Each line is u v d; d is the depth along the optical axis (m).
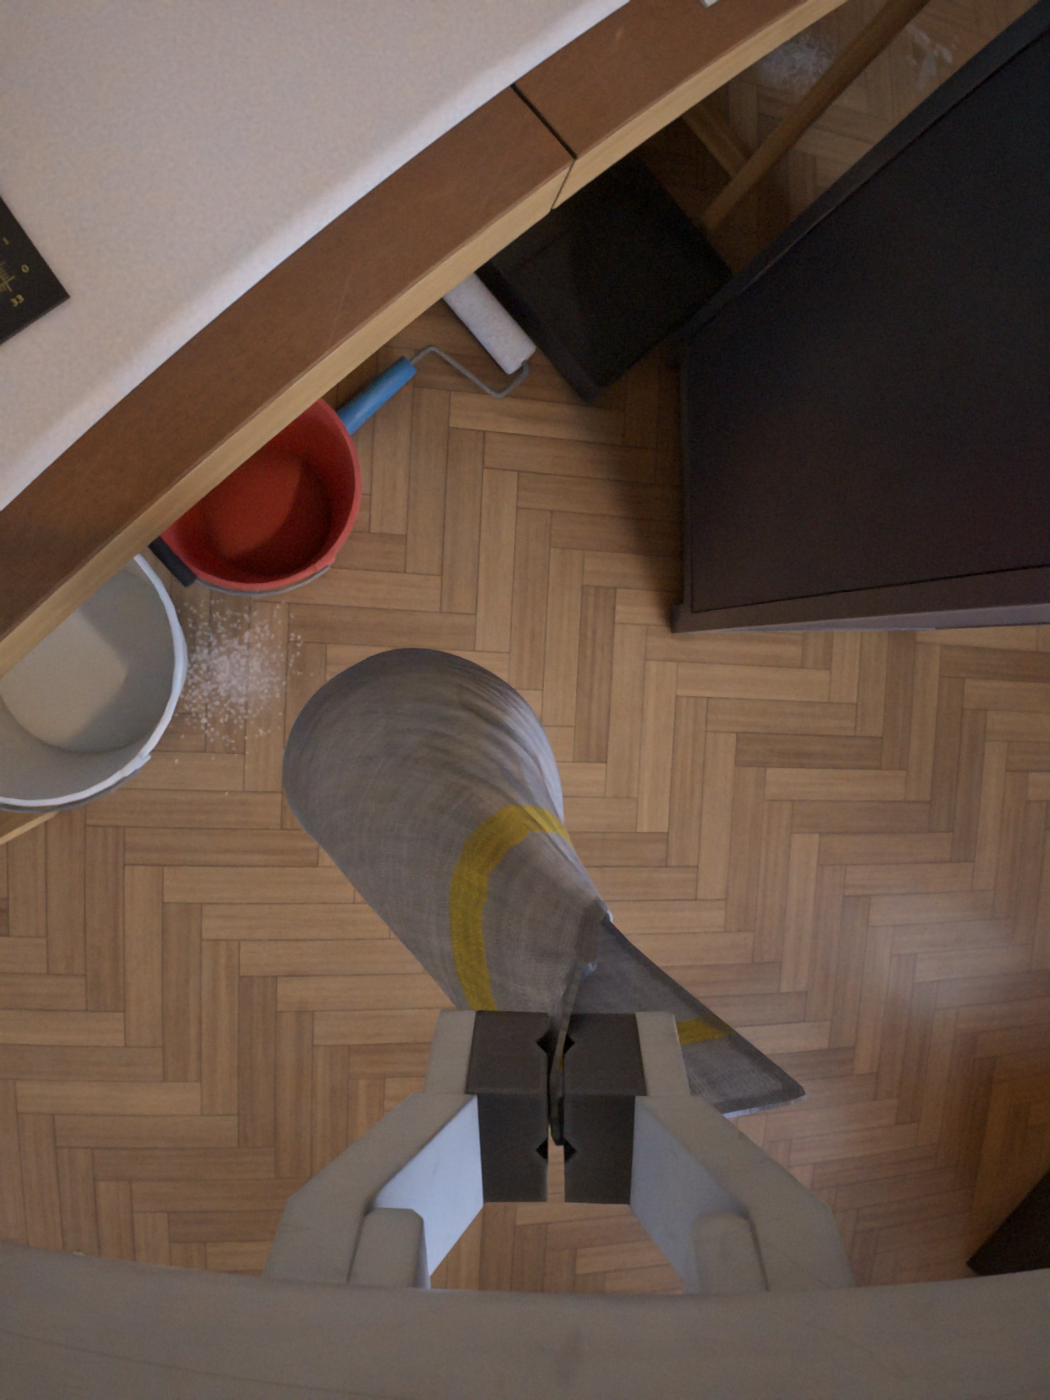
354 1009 1.090
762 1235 0.069
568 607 1.123
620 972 0.185
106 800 1.016
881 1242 1.283
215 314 0.268
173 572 0.825
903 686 1.233
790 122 0.838
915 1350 0.051
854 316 0.712
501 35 0.282
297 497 1.041
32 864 1.001
